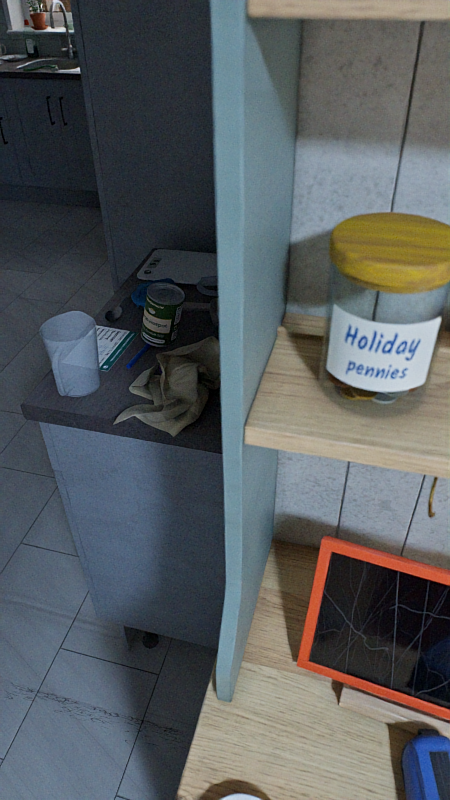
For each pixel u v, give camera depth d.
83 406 1.062
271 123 0.394
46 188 4.296
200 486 1.099
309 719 0.660
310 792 0.603
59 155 4.040
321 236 0.551
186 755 1.426
